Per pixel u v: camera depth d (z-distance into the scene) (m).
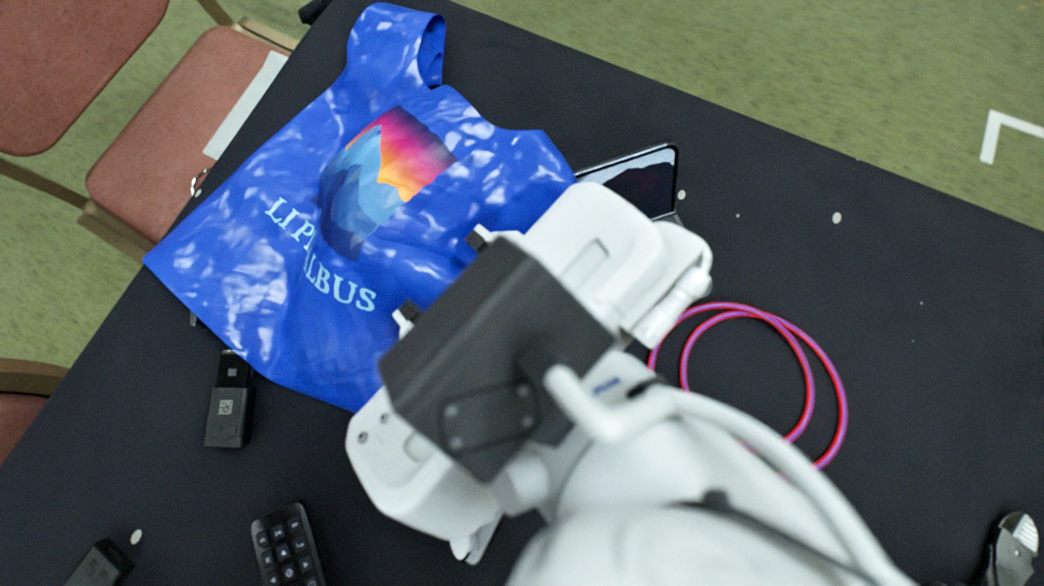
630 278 0.256
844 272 0.442
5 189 1.336
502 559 0.385
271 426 0.425
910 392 0.408
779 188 0.468
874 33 1.353
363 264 0.376
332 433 0.421
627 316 0.259
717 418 0.180
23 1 0.674
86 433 0.431
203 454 0.420
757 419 0.407
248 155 0.510
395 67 0.496
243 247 0.459
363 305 0.389
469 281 0.189
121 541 0.402
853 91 1.300
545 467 0.209
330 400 0.419
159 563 0.396
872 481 0.389
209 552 0.397
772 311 0.434
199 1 0.903
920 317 0.426
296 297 0.425
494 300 0.170
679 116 0.496
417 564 0.387
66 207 1.309
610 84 0.511
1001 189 1.195
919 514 0.380
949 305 0.428
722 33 1.378
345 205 0.392
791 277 0.443
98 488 0.416
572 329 0.177
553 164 0.401
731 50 1.359
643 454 0.188
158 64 1.444
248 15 1.485
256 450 0.419
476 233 0.350
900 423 0.401
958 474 0.387
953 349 0.417
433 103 0.425
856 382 0.412
